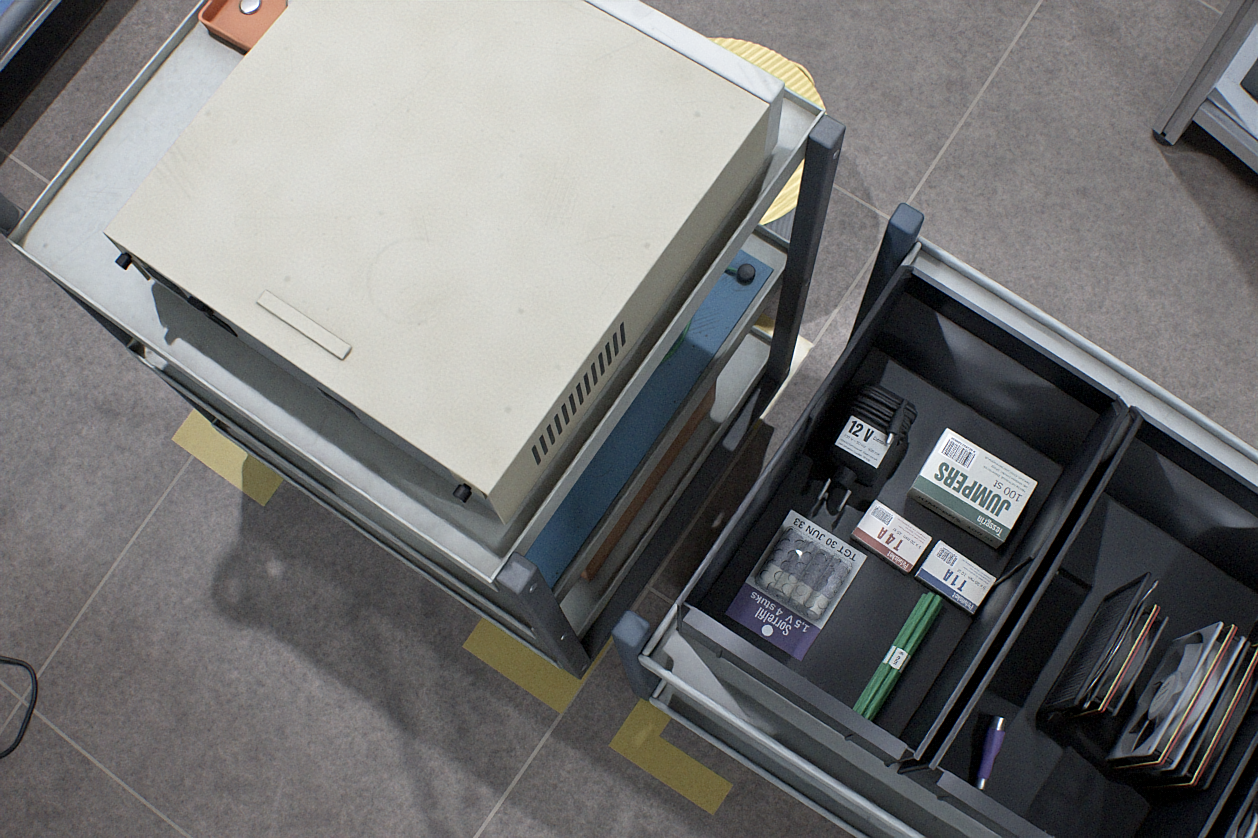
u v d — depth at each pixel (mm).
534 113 1032
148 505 1854
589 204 1011
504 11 1056
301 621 1807
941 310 1208
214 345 1110
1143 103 1959
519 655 1787
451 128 1031
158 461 1869
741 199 1126
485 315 992
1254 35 1821
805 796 1553
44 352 1917
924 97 1970
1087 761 1143
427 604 1808
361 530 1647
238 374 1103
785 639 1179
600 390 1077
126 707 1784
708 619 1031
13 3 1056
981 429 1220
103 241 1138
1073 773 1141
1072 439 1198
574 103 1033
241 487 1856
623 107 1031
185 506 1852
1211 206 1915
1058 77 1974
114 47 2043
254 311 999
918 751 1001
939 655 1171
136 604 1819
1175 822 1047
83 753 1770
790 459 1156
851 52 1992
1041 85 1971
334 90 1044
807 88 1700
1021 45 1989
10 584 1832
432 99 1038
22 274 1950
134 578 1829
